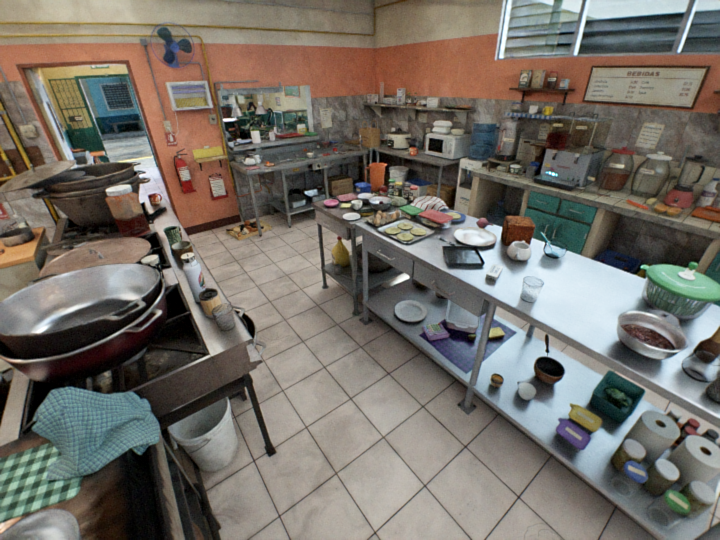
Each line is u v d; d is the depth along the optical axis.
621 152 2.633
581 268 1.669
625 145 2.772
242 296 3.038
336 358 2.341
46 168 2.103
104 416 0.897
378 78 4.954
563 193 2.778
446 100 4.112
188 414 1.302
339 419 1.916
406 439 1.798
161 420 1.252
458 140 3.791
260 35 3.827
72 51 2.910
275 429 1.865
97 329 1.071
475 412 1.932
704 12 3.153
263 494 1.562
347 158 4.696
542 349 2.075
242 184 4.447
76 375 1.079
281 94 7.720
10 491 0.772
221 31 3.573
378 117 5.247
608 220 2.770
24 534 0.650
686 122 2.400
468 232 2.063
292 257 3.685
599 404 1.661
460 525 1.430
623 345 1.183
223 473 1.650
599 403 1.658
